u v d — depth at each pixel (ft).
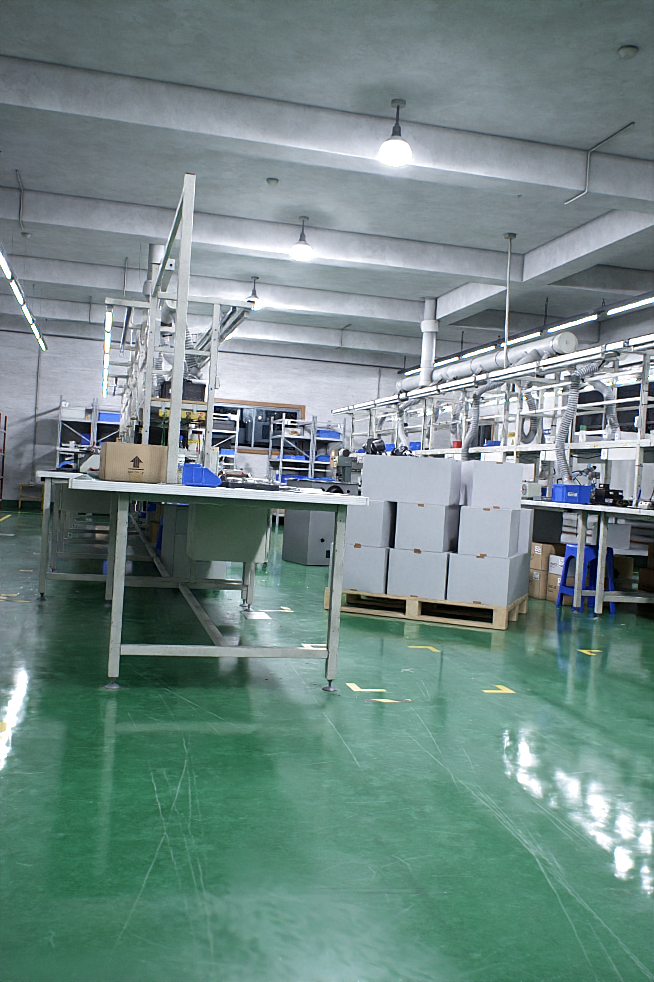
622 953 5.729
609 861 7.169
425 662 14.801
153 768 8.691
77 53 19.171
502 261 32.829
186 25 17.665
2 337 54.112
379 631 17.609
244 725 10.387
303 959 5.413
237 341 57.037
